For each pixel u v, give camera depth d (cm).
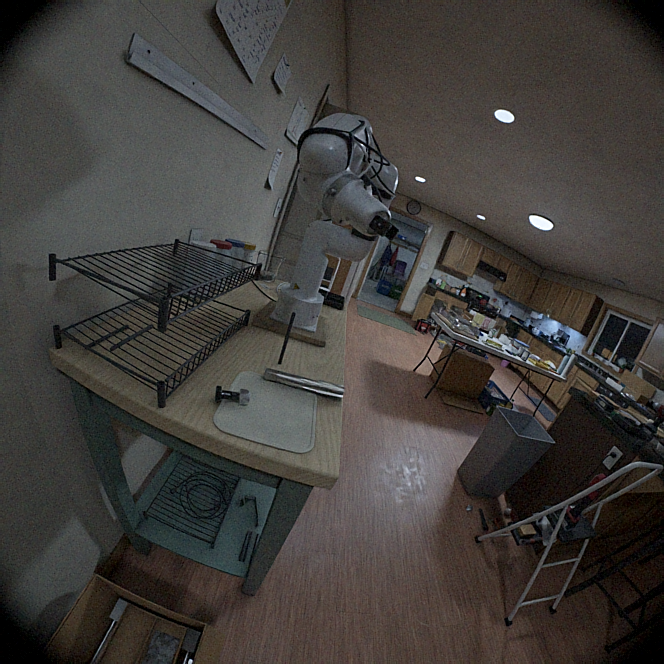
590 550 100.8
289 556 83.4
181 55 29.9
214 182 67.5
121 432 56.3
